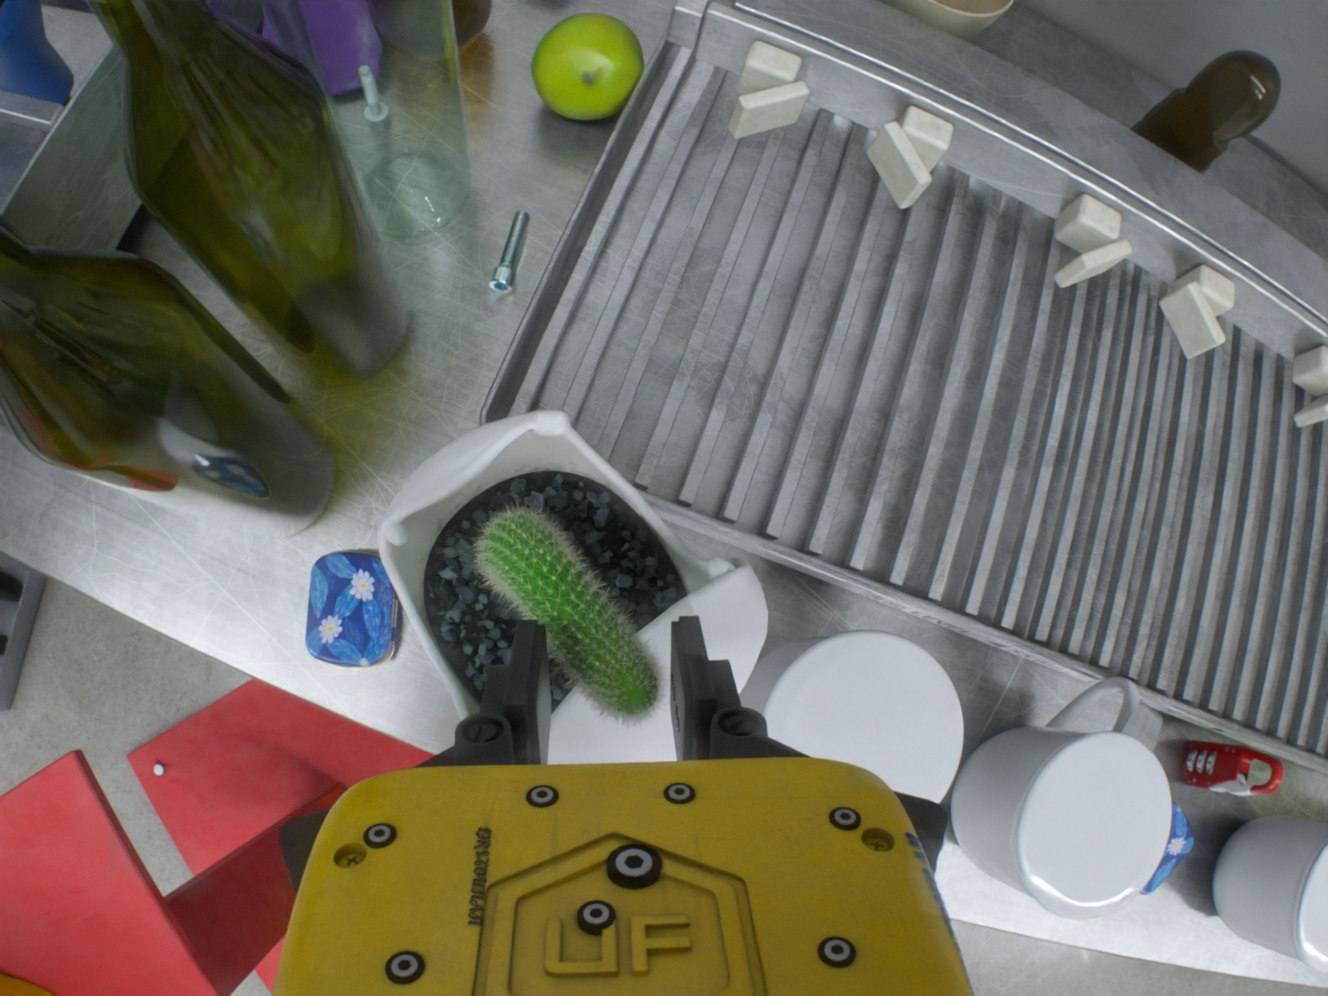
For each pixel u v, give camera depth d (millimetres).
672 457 421
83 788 406
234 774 1169
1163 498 436
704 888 108
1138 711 349
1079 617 413
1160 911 427
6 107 311
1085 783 335
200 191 433
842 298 429
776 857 113
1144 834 334
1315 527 445
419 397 428
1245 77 397
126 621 1196
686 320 434
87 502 397
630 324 430
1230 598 429
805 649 350
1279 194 536
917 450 437
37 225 334
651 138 433
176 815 1145
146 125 383
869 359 423
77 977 385
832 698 329
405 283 437
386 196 445
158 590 395
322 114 449
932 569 412
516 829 119
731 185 451
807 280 426
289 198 438
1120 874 330
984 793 373
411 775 131
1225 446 450
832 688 329
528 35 473
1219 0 472
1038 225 473
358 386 425
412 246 441
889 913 103
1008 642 401
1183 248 342
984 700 436
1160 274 368
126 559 395
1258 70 391
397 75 459
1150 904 427
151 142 394
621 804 124
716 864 112
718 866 112
